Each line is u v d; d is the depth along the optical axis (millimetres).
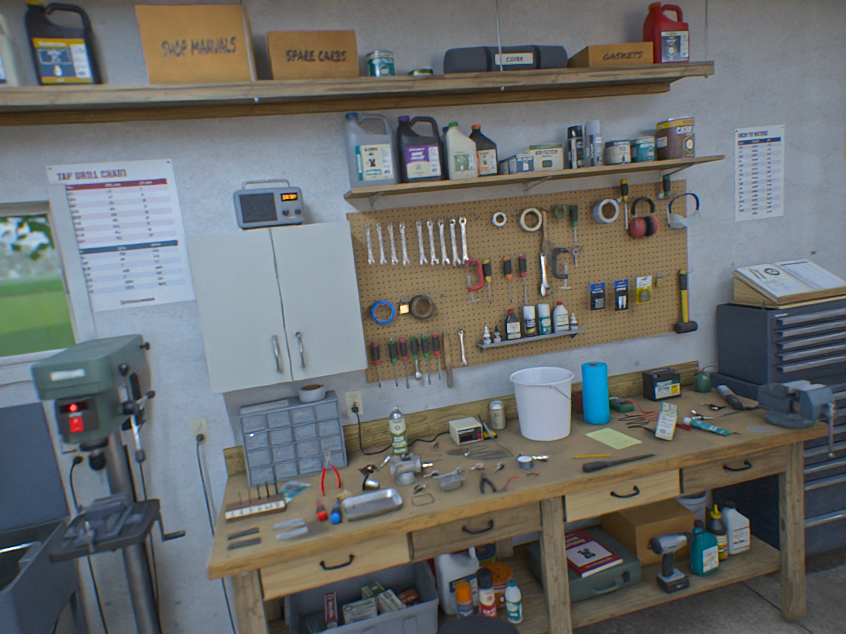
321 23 2215
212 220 2208
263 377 2100
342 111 2269
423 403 2535
